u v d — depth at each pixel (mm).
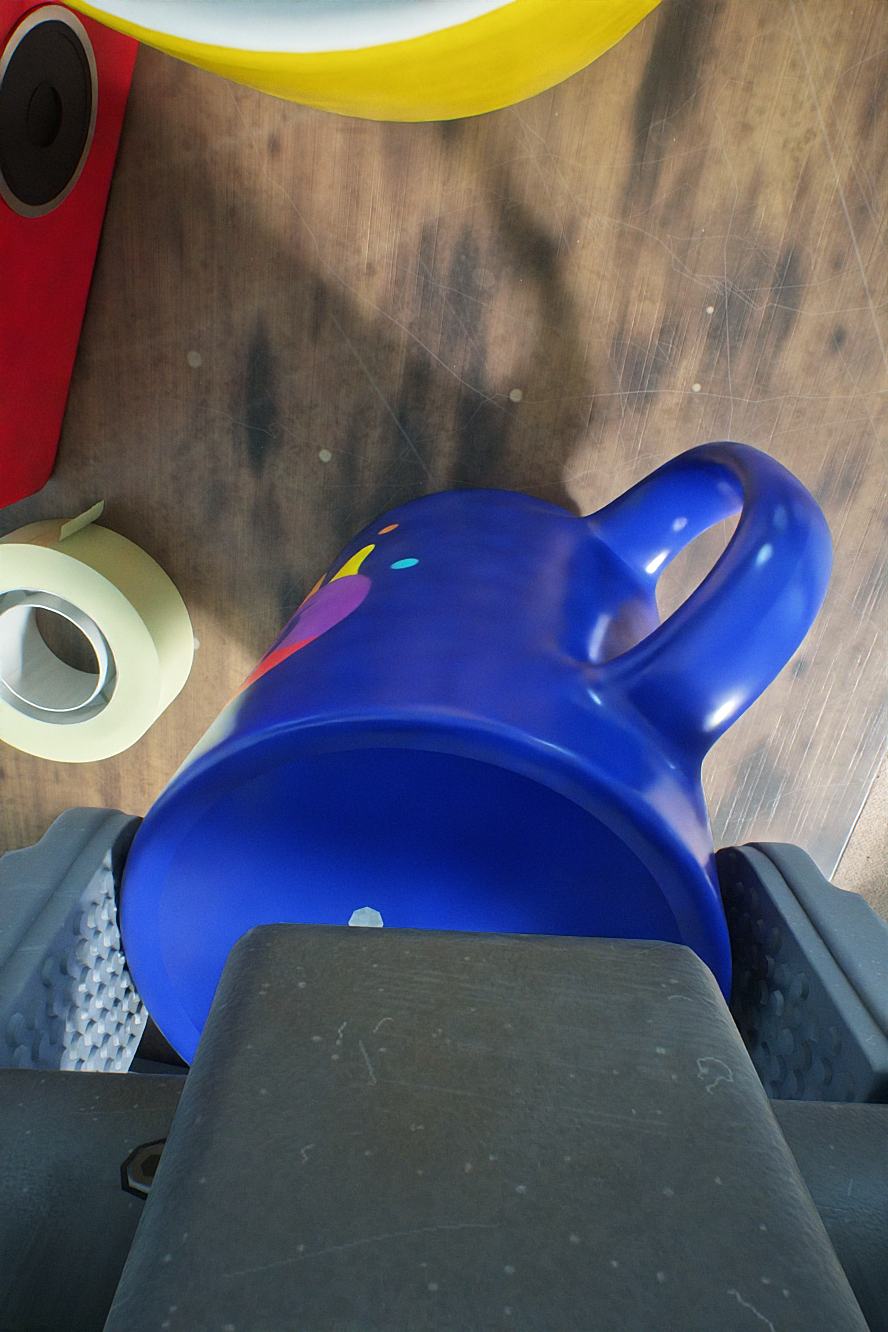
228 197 166
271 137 161
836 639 189
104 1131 65
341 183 163
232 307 175
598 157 156
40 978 92
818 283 160
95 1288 54
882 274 158
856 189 153
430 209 163
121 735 202
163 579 201
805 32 144
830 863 214
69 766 232
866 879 1088
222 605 205
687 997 51
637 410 174
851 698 195
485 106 98
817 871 118
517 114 155
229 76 77
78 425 190
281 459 188
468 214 162
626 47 148
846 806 207
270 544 197
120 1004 117
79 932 101
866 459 172
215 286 174
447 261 166
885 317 161
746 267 160
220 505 194
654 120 152
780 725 200
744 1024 117
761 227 157
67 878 105
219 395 183
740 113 150
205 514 195
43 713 205
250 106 159
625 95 151
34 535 188
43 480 190
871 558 181
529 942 55
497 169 159
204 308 176
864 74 146
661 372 170
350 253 168
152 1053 279
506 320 170
